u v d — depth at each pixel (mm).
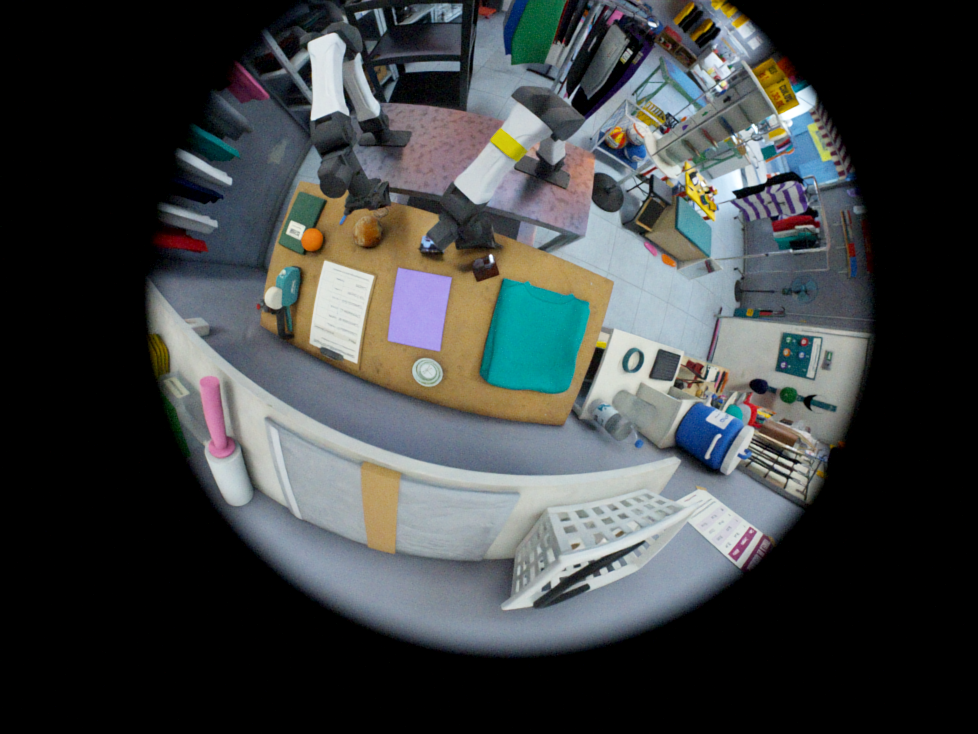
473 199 337
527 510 172
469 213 355
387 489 129
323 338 519
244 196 662
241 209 675
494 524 153
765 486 232
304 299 507
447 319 614
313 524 103
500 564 158
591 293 707
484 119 595
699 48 1559
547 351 657
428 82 1103
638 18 328
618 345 821
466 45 635
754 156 2907
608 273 1647
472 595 98
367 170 523
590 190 680
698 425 521
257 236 904
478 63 1355
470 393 632
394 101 1061
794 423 538
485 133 598
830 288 807
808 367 706
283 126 704
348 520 117
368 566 93
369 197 373
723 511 211
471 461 409
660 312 1796
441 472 159
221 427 70
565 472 437
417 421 493
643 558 133
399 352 585
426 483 146
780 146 1774
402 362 587
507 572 145
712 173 1985
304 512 102
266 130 587
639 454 555
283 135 750
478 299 631
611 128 1185
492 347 601
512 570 150
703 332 2005
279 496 101
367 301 556
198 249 300
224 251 623
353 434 332
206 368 84
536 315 651
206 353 87
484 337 638
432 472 154
